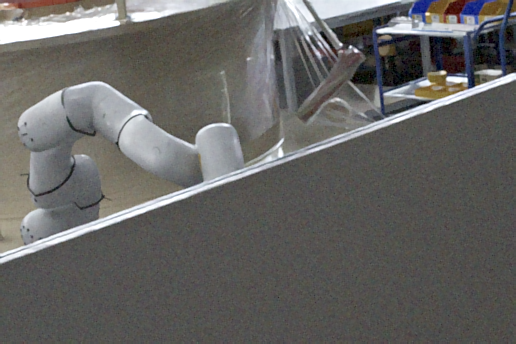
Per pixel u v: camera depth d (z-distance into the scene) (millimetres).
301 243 1477
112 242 1279
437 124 1635
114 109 2127
